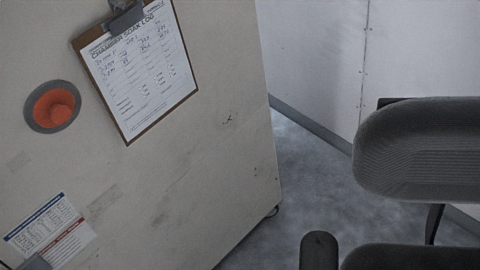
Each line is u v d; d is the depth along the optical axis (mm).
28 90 878
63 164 1028
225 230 1737
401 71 1595
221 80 1278
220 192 1574
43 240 1097
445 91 1509
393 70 1620
